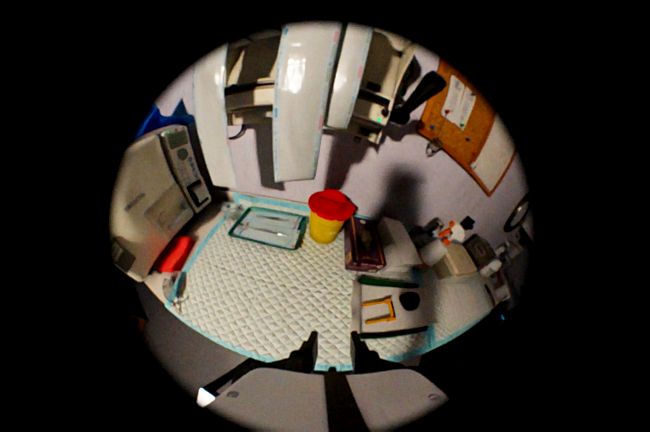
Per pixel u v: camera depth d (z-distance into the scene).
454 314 0.272
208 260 0.287
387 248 0.372
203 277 0.248
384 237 0.404
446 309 0.291
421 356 0.648
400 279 0.377
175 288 0.189
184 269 0.237
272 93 0.139
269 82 0.122
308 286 0.315
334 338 0.228
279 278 0.314
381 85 0.131
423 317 0.265
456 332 0.215
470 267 0.336
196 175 0.290
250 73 0.112
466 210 0.354
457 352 0.342
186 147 0.203
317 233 0.389
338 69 0.069
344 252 0.421
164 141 0.119
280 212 0.483
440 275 0.389
